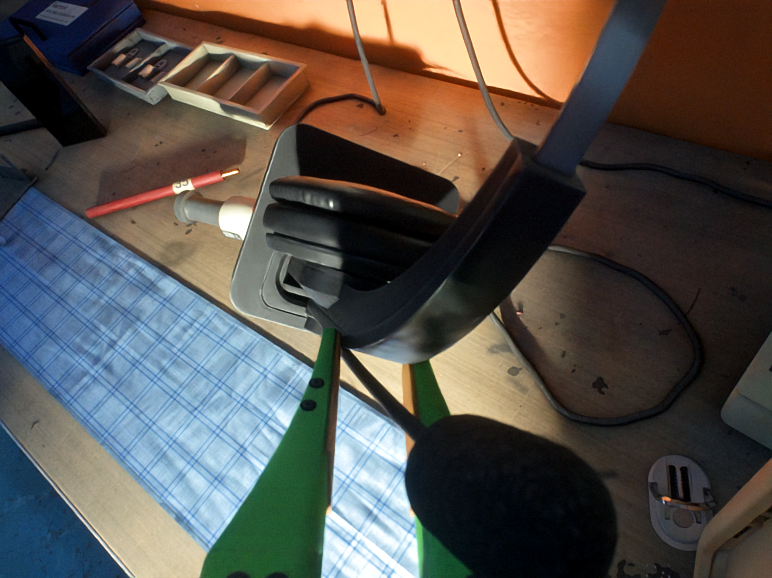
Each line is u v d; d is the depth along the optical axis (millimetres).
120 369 560
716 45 468
